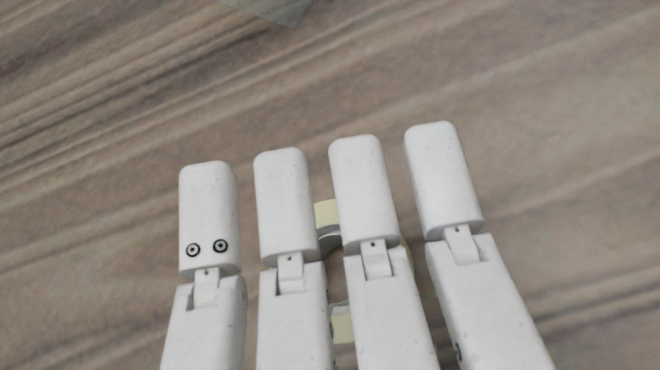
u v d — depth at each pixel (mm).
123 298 232
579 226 171
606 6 191
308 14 243
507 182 184
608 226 168
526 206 179
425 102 206
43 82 302
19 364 243
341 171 117
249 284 210
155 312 223
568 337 163
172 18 277
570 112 184
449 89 204
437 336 177
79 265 248
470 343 88
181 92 258
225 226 114
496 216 182
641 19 184
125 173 255
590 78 185
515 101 192
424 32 216
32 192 276
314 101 226
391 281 100
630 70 180
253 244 215
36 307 250
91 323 234
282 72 238
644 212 165
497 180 186
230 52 254
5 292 261
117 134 265
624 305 160
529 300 170
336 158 119
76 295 243
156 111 260
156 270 230
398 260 105
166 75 265
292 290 107
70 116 283
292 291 106
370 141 120
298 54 238
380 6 229
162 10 282
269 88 238
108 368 223
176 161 245
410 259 183
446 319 101
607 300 162
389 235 109
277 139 227
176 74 263
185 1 277
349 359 186
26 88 306
